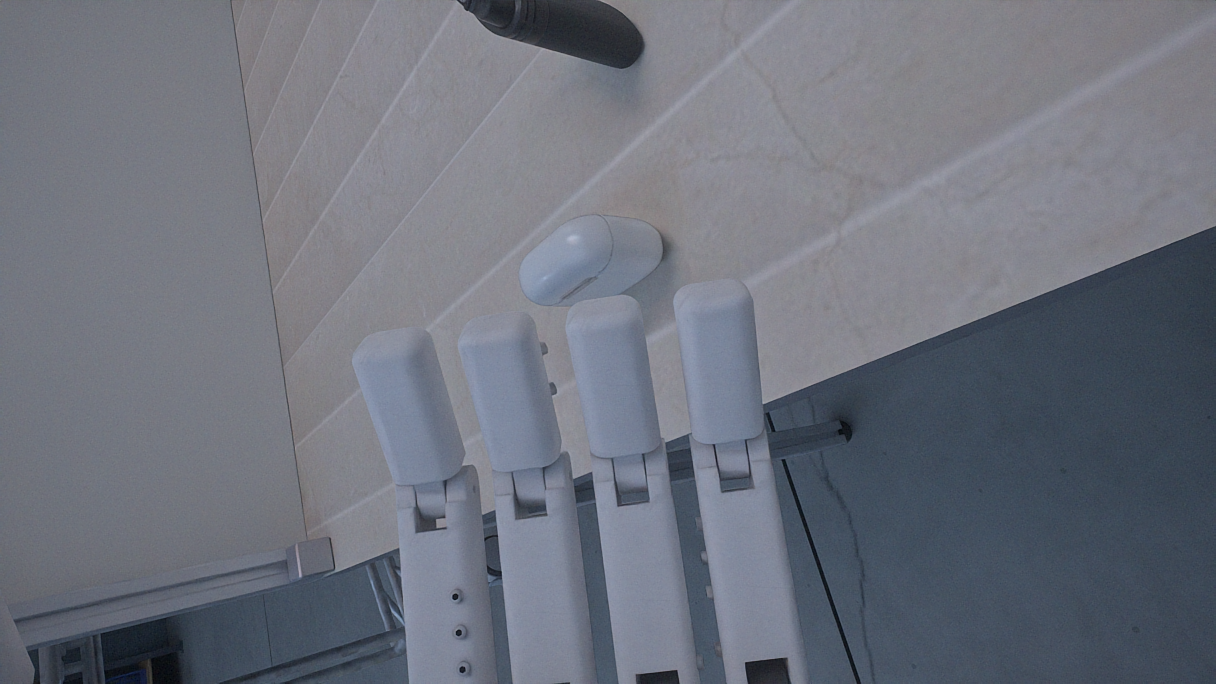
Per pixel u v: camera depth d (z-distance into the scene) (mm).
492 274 372
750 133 243
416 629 137
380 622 2470
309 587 3048
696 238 263
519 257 352
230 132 711
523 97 346
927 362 984
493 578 1733
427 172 426
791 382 232
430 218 424
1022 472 896
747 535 134
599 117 303
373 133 485
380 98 475
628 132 289
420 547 140
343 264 534
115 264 605
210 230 663
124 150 644
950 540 966
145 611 506
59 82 632
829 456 1105
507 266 361
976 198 187
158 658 5780
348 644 1558
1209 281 753
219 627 4393
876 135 208
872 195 209
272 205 669
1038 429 881
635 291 289
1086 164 168
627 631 133
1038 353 879
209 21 743
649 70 279
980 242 187
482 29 374
